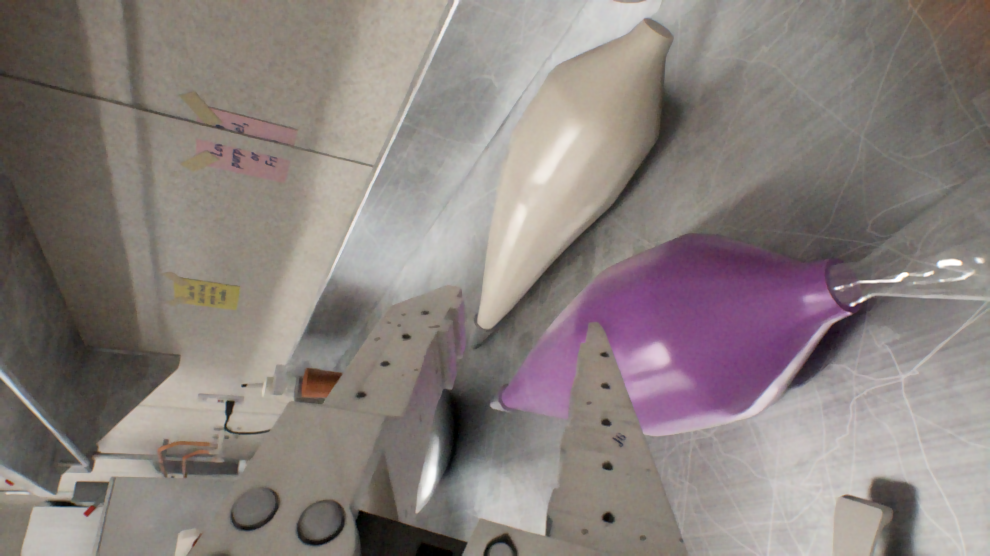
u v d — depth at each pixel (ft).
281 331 3.565
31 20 1.515
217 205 2.326
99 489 8.495
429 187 2.152
